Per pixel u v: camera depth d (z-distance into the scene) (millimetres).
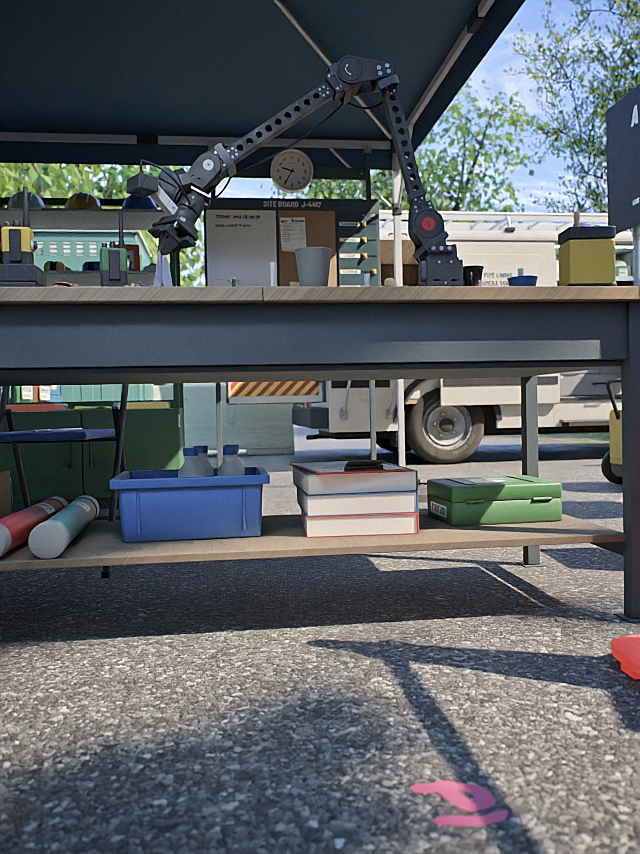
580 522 1896
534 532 1764
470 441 6290
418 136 4156
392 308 1630
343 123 4420
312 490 1762
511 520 1895
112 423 3867
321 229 4402
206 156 1683
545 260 6306
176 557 1593
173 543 1723
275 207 4369
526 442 2294
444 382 6165
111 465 3871
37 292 1497
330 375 1880
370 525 1773
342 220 4415
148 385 7135
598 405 6404
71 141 4268
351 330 1620
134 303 1554
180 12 3684
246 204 4347
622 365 1723
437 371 1786
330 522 1766
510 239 6332
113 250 1685
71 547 1700
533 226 6903
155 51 3868
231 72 4023
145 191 1636
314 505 1763
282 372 1668
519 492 1897
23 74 3945
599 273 1720
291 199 4380
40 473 3826
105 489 3869
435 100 3811
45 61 3882
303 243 4390
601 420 6331
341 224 4414
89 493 3861
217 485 1748
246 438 8064
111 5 3622
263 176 4374
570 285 1717
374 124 4446
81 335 1548
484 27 3086
